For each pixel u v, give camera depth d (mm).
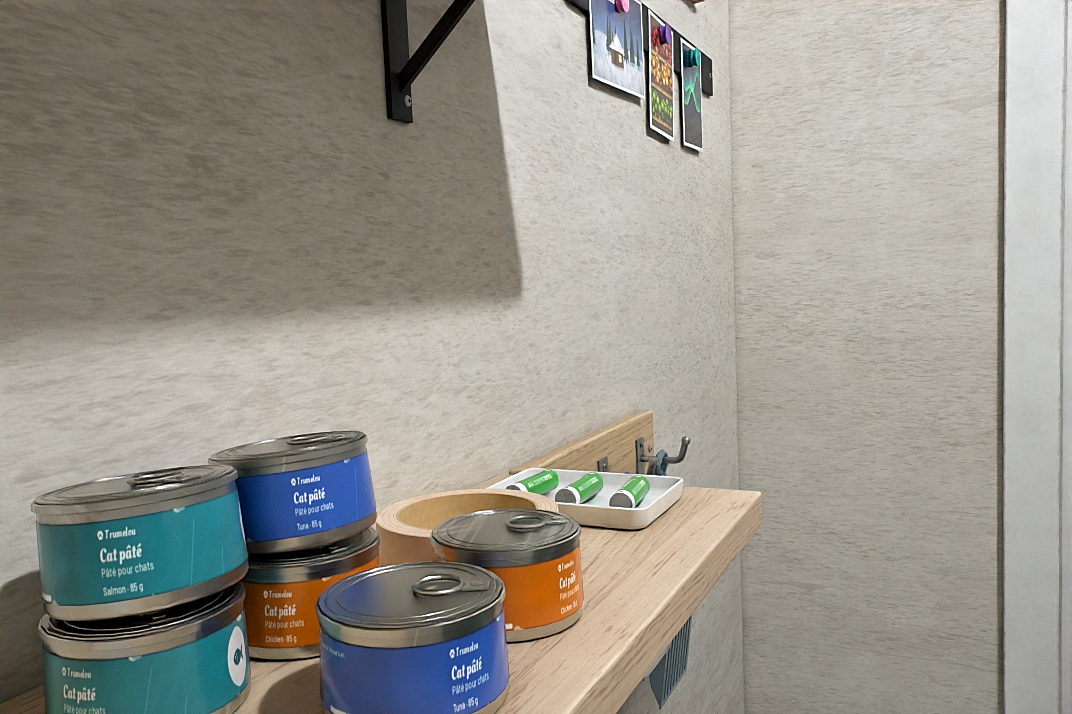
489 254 655
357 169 512
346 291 502
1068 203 1162
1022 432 1196
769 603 1388
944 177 1223
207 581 291
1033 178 1163
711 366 1239
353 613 287
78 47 351
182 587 284
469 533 373
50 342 340
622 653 341
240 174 429
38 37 336
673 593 402
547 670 327
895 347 1271
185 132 399
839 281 1296
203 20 408
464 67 622
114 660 277
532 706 300
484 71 648
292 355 462
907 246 1252
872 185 1264
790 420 1347
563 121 777
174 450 393
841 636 1344
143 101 378
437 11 590
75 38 350
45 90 338
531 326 719
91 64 356
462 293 619
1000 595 1242
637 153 955
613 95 889
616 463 851
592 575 429
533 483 562
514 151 692
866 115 1259
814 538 1348
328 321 488
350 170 506
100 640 294
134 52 375
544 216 742
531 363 719
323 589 346
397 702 276
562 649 345
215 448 414
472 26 633
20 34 330
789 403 1345
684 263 1118
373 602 296
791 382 1341
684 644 939
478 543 357
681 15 1105
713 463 1248
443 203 597
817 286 1311
